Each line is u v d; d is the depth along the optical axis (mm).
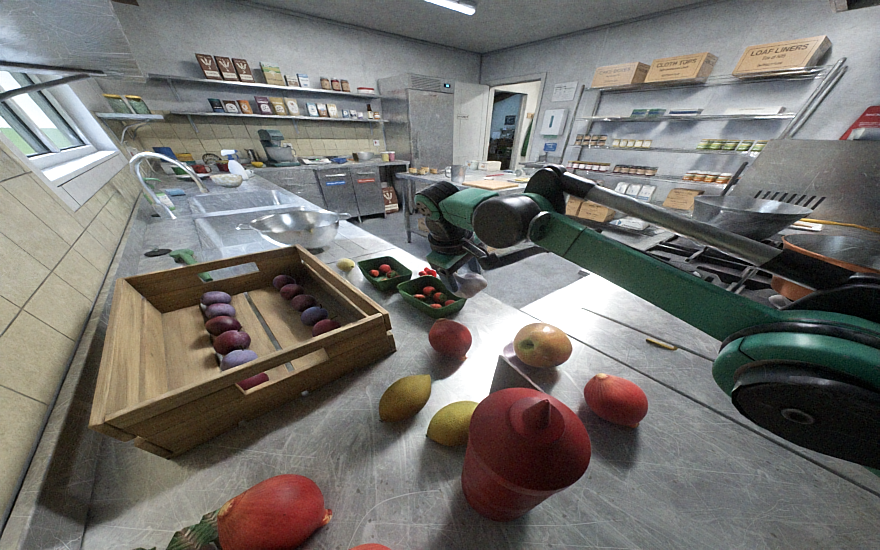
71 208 633
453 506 278
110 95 1470
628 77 2598
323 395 392
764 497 289
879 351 111
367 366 442
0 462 243
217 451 322
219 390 302
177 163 977
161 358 425
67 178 705
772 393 117
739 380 131
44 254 453
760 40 2180
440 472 305
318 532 258
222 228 1234
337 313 554
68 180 708
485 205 211
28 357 323
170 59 2371
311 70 2948
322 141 3385
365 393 396
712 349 490
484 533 259
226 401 315
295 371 360
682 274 168
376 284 624
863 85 1955
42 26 249
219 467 306
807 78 2093
